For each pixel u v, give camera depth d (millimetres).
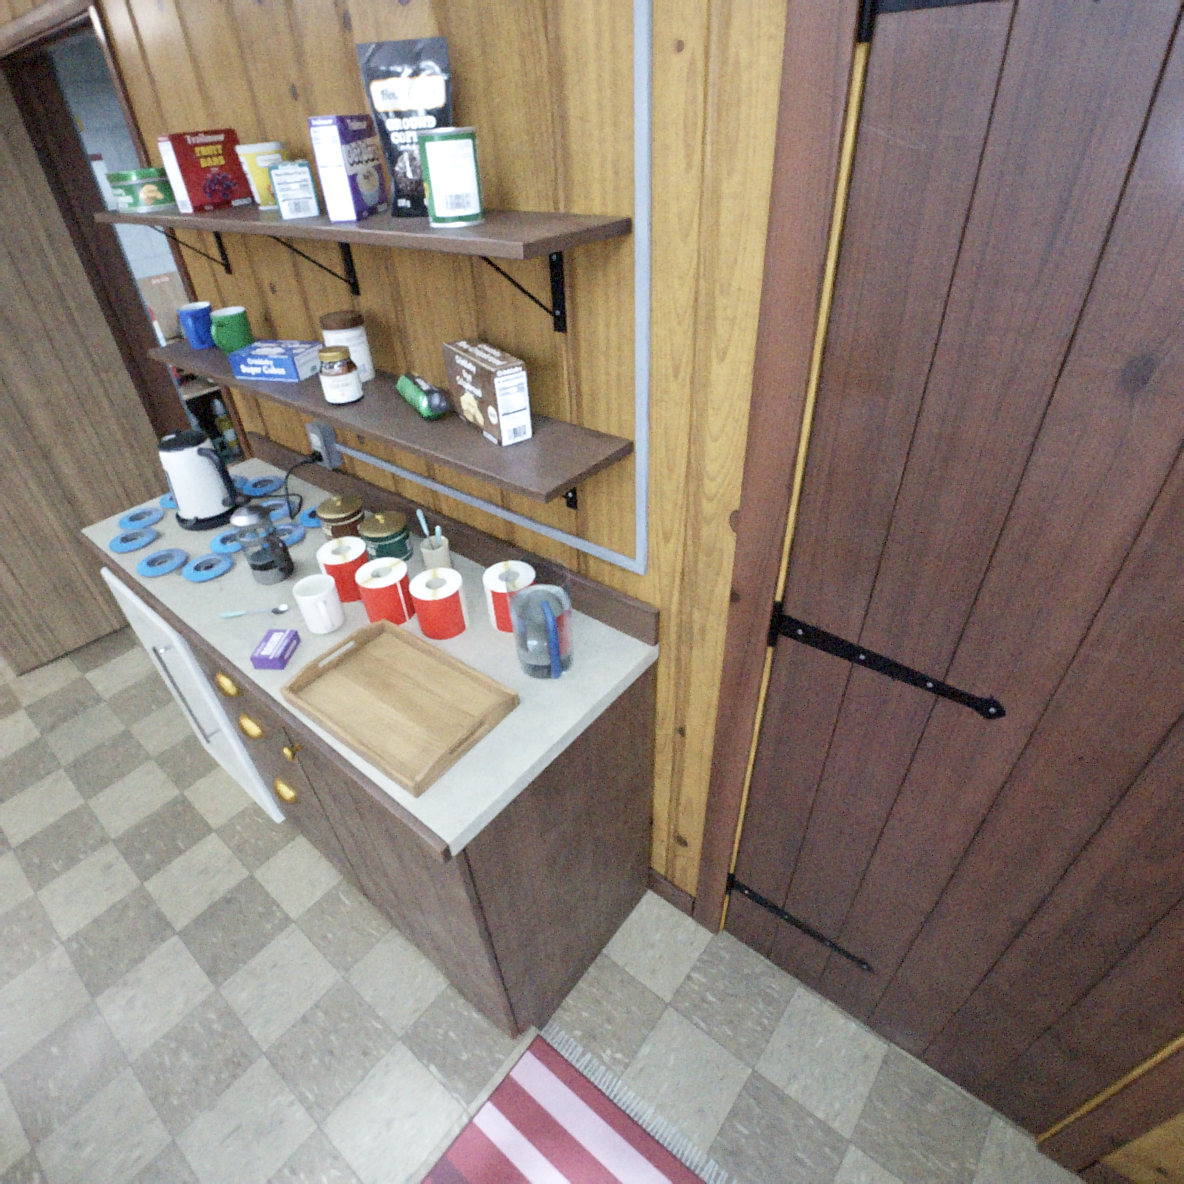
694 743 1353
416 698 1157
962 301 675
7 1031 1536
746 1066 1445
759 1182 1276
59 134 2071
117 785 2143
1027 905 1013
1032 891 994
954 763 972
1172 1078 967
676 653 1250
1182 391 594
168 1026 1547
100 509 2575
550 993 1483
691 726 1331
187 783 2142
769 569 989
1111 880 895
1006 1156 1279
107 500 2581
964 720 925
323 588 1342
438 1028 1535
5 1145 1345
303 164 1009
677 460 1018
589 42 777
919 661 925
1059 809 895
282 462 1911
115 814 2051
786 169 700
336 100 1087
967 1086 1353
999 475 737
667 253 856
